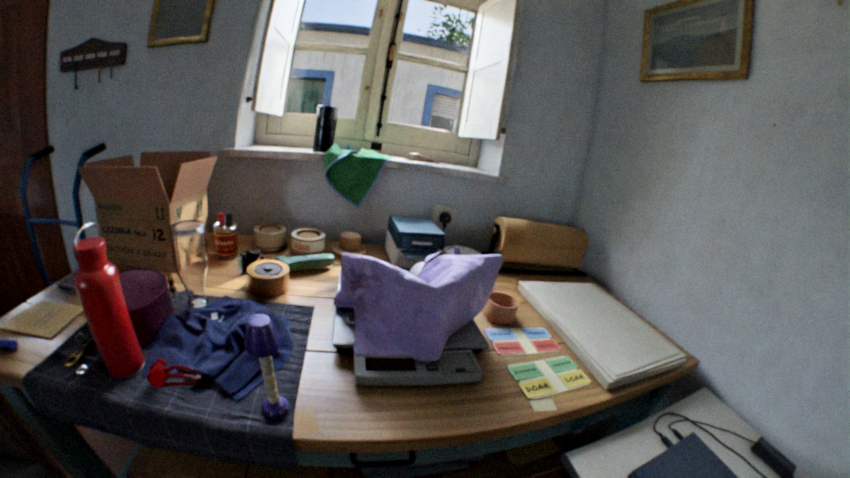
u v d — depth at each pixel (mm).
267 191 999
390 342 525
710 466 310
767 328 432
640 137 905
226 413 333
